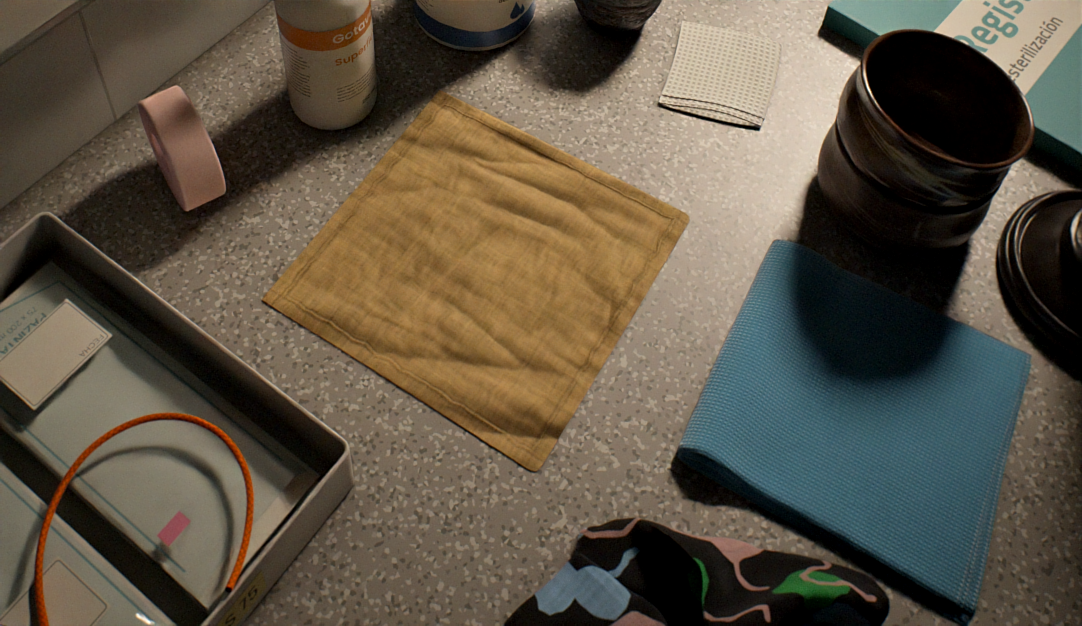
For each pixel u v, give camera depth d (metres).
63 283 0.639
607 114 0.750
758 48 0.788
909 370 0.625
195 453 0.566
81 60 0.686
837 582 0.530
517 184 0.710
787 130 0.744
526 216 0.694
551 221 0.691
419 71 0.773
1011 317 0.655
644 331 0.644
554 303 0.654
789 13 0.817
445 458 0.592
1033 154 0.735
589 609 0.521
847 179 0.664
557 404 0.612
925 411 0.609
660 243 0.682
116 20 0.695
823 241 0.687
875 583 0.538
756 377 0.611
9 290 0.648
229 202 0.697
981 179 0.619
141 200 0.697
